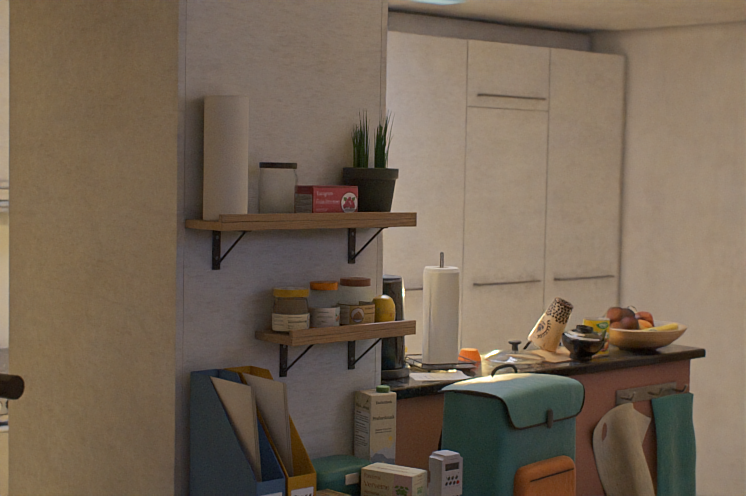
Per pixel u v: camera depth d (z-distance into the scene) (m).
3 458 5.021
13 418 3.384
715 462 6.274
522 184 6.144
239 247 2.861
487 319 6.046
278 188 2.920
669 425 3.887
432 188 5.772
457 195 5.874
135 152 2.875
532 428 3.027
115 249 2.954
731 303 6.182
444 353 3.480
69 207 3.118
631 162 6.612
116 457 2.976
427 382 3.282
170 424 2.793
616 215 6.605
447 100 5.799
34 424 3.291
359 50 3.047
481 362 3.633
